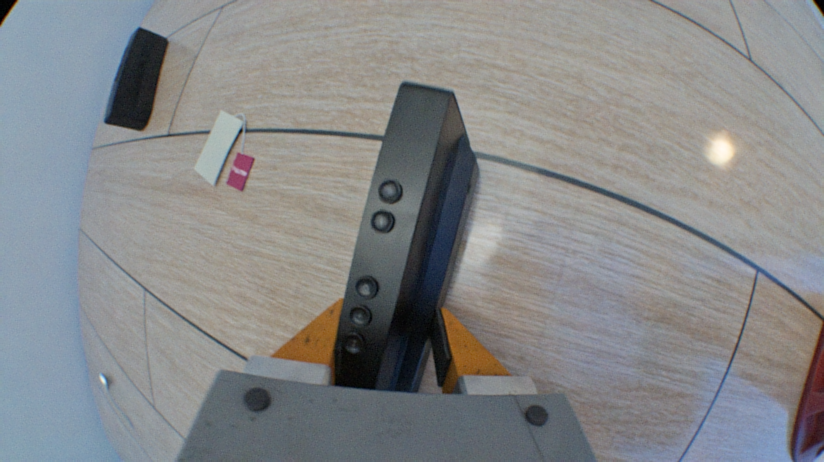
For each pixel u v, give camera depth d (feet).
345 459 0.171
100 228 0.957
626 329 0.433
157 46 0.655
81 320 1.253
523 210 0.463
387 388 0.409
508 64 0.431
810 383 0.237
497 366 0.339
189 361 0.755
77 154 1.010
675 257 0.393
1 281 0.545
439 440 0.196
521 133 0.446
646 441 0.433
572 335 0.462
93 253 1.020
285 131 0.567
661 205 0.391
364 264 0.327
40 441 0.778
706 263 0.372
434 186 0.334
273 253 0.605
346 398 0.216
